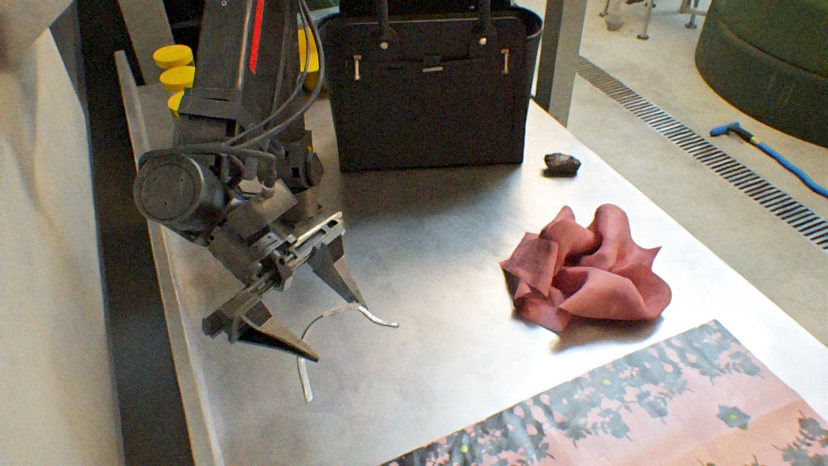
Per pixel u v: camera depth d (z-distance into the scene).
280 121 0.794
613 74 3.150
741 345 0.744
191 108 0.600
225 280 0.841
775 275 2.073
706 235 2.228
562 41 1.904
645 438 0.654
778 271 2.087
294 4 0.762
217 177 0.593
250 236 0.569
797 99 2.614
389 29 0.875
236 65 0.613
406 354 0.743
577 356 0.737
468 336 0.762
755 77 2.740
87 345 0.695
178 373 0.632
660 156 2.602
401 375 0.721
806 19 2.483
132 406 1.504
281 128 0.612
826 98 2.532
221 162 0.571
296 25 0.775
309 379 0.719
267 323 0.555
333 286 0.628
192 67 1.103
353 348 0.751
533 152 1.058
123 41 2.962
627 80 3.101
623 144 2.674
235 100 0.601
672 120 2.821
